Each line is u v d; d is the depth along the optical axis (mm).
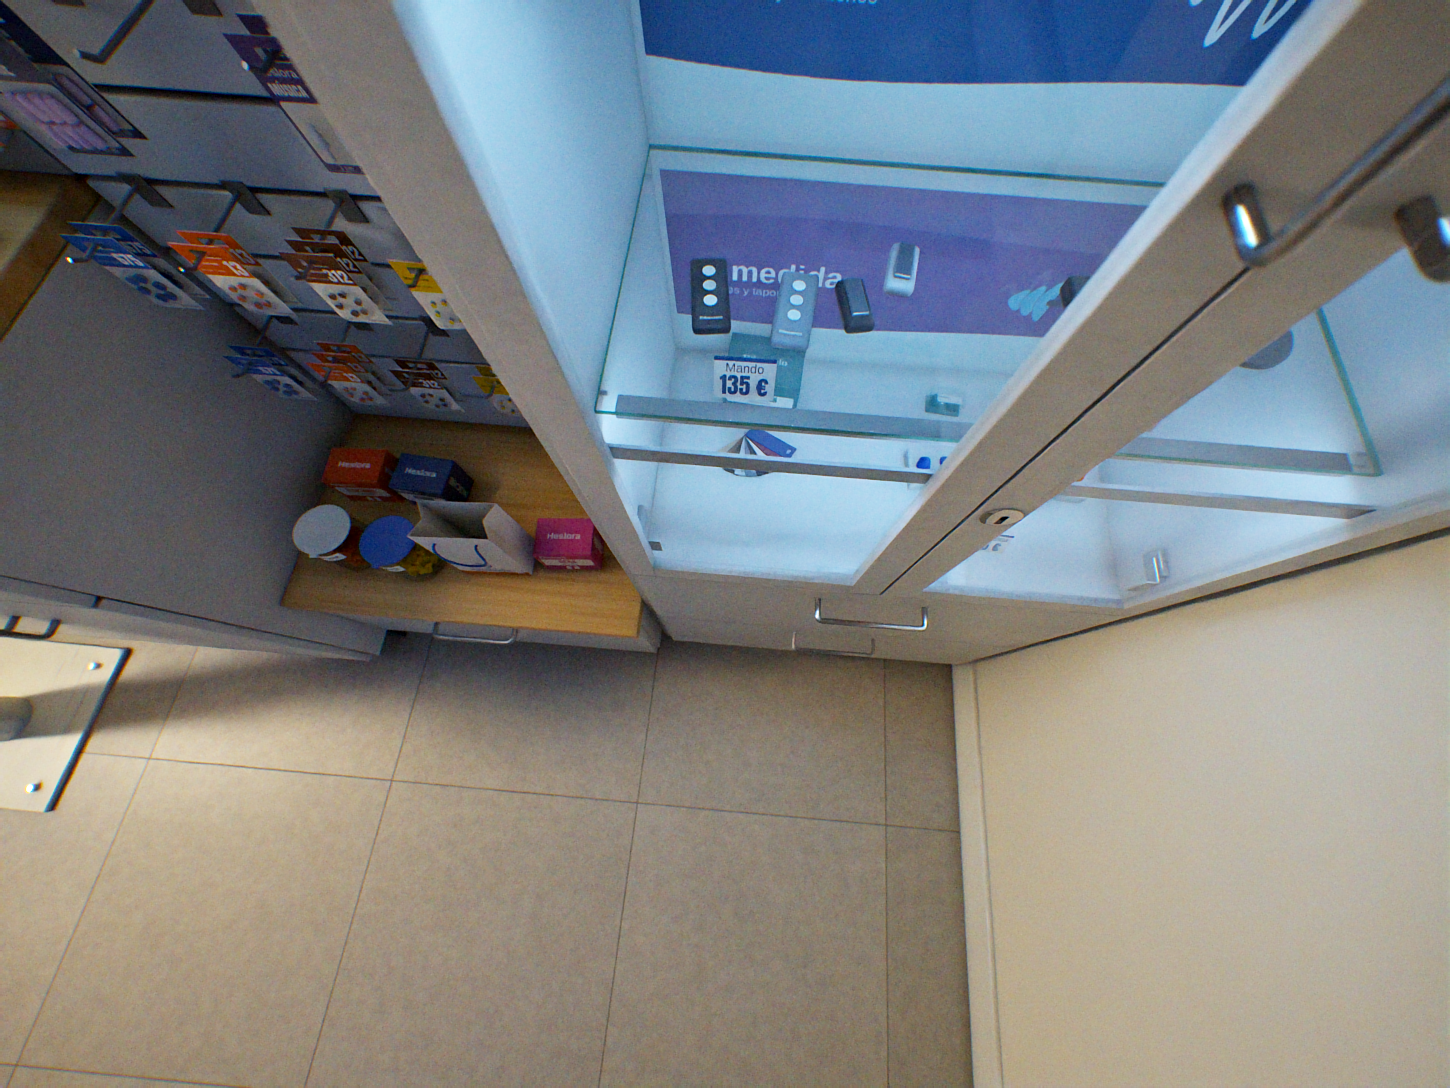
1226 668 607
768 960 1126
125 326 696
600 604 974
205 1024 1073
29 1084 1037
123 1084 1039
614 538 587
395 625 1168
